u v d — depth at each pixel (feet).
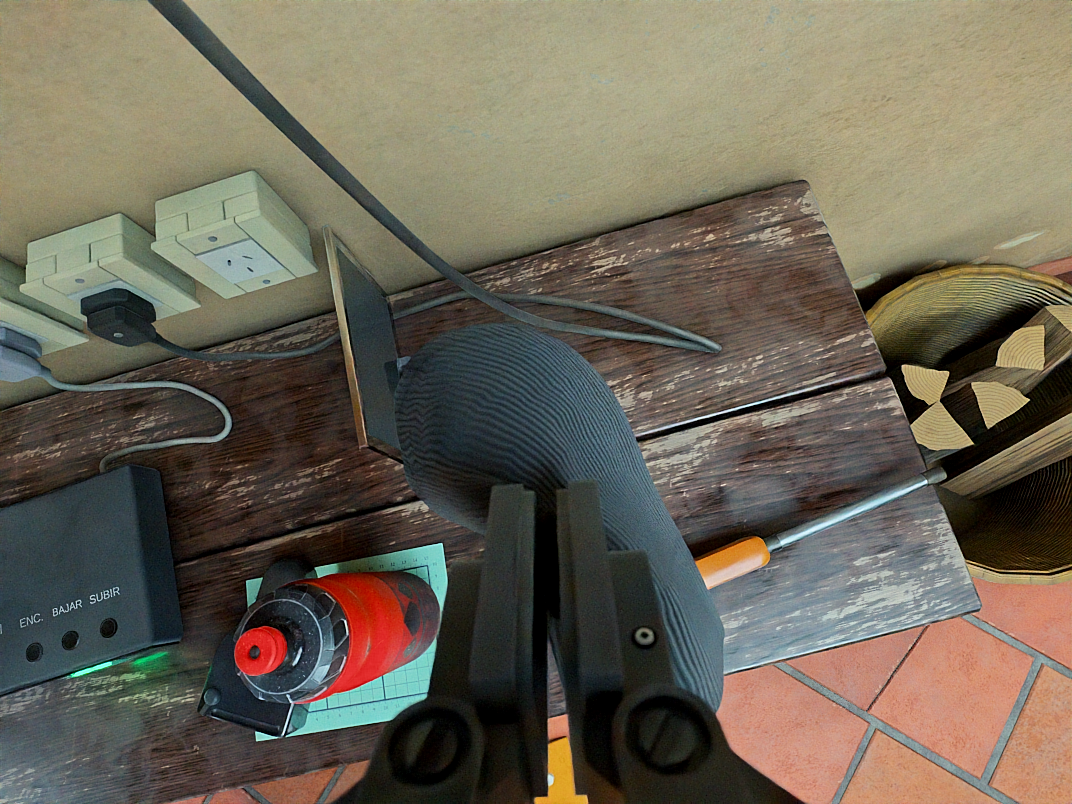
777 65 1.388
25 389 1.958
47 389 1.995
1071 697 3.058
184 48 1.007
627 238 1.827
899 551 1.527
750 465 1.624
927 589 1.498
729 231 1.793
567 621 0.249
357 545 1.702
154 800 1.600
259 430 1.823
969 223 2.548
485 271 1.858
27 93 1.007
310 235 1.575
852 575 1.528
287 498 1.760
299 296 1.842
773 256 1.757
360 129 1.276
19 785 1.653
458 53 1.155
